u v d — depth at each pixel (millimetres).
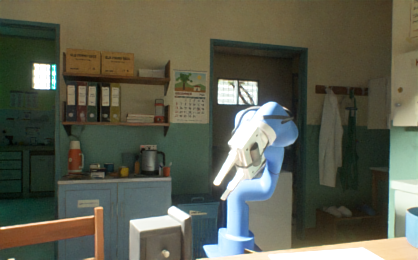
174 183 2802
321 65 3211
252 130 685
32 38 5391
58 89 2520
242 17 2960
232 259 373
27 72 5406
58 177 2530
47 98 5501
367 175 3395
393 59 1606
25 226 1067
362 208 3191
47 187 5035
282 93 6786
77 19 2555
